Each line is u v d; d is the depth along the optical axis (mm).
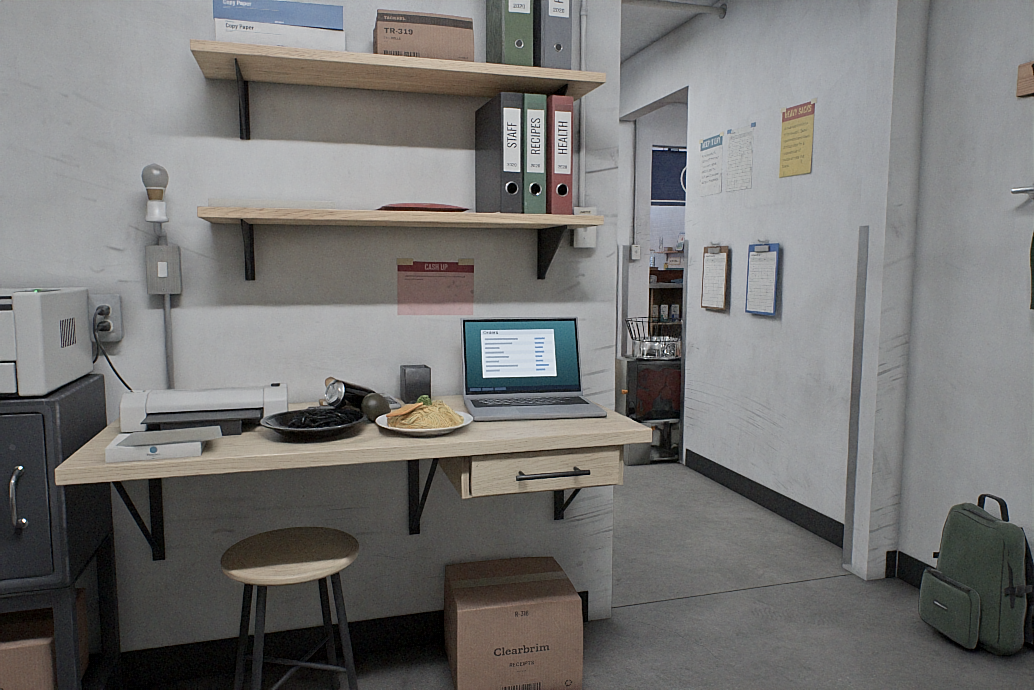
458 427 1596
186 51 1804
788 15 3099
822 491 2974
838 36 2815
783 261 3177
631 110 4598
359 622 2067
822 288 2942
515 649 1835
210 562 1942
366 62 1686
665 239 12944
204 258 1863
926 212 2440
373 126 1947
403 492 2071
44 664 1546
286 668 2006
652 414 4176
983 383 2251
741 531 3049
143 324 1839
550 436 1587
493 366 1961
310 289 1944
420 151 1989
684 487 3653
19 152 1726
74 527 1551
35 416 1464
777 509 3256
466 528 2135
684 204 6147
